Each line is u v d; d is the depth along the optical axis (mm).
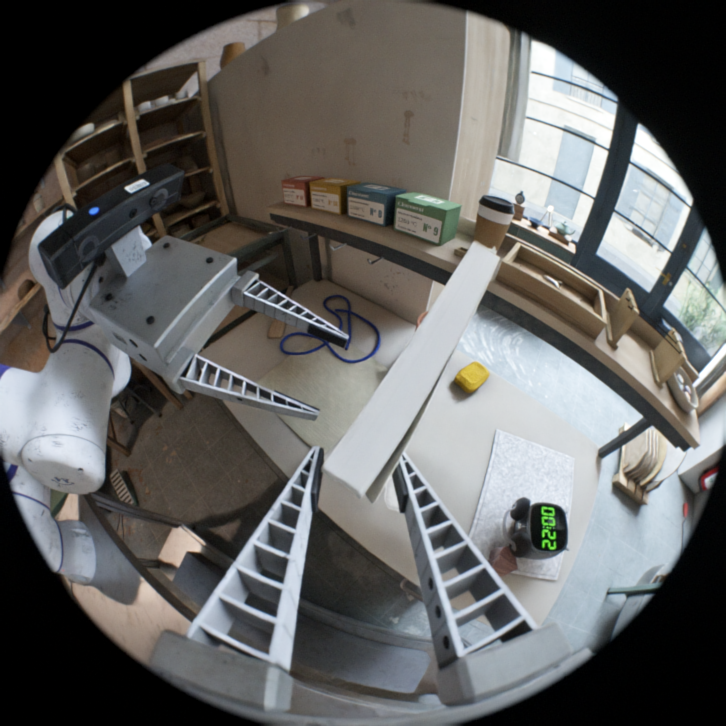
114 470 1091
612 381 269
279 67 381
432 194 486
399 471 97
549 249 1514
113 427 1165
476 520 412
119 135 460
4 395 56
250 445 1317
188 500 1075
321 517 1092
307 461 100
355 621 681
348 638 581
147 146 535
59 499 538
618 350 263
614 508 931
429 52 219
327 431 542
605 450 442
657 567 391
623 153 682
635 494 881
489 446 517
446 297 115
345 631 640
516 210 1596
